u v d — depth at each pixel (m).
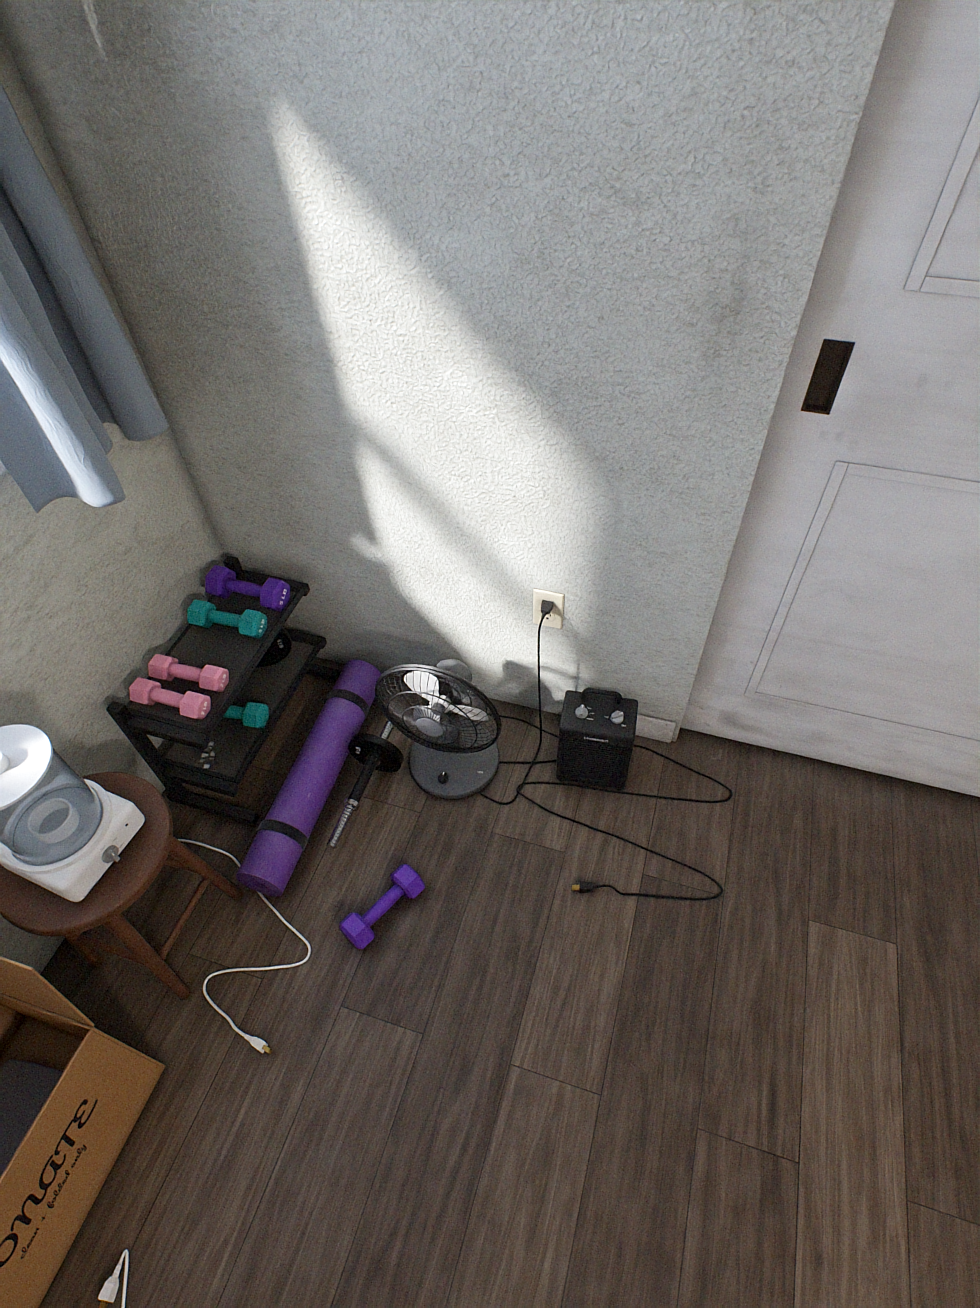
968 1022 1.439
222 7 0.955
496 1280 1.208
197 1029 1.463
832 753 1.782
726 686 1.715
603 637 1.656
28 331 1.012
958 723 1.580
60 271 1.115
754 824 1.720
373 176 1.057
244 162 1.097
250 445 1.535
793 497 1.288
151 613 1.634
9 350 1.012
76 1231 1.250
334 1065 1.416
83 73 1.070
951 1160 1.297
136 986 1.519
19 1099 1.357
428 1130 1.344
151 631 1.647
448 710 1.629
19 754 1.082
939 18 0.796
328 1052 1.431
